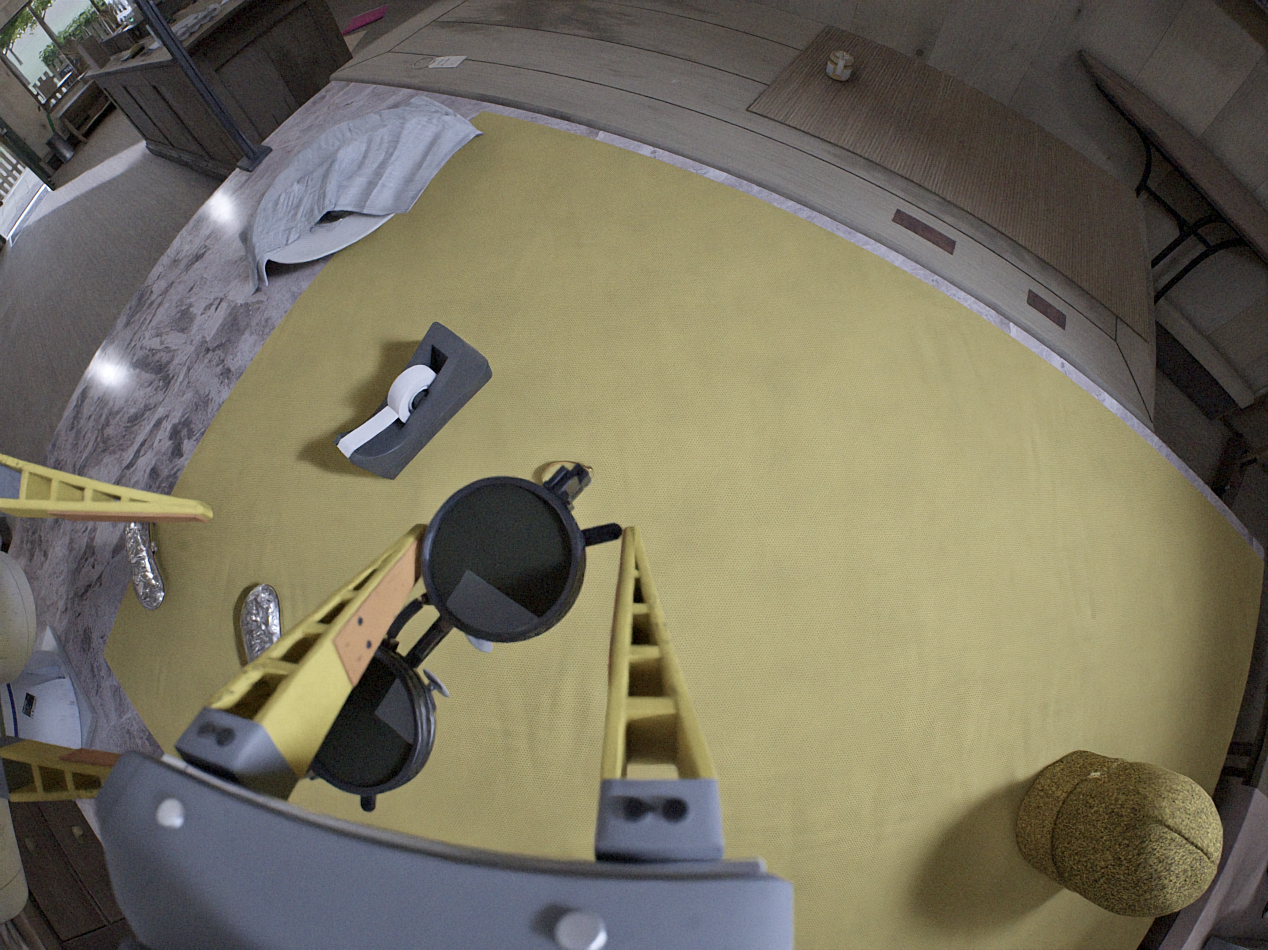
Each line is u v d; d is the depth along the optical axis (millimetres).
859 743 380
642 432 472
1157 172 872
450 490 463
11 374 1738
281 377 512
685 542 441
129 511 105
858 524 438
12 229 2544
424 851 53
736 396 479
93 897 532
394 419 435
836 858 348
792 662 406
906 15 1040
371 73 804
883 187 631
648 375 489
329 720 95
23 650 161
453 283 534
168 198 1966
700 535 442
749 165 646
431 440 479
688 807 64
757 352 492
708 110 689
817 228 539
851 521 439
